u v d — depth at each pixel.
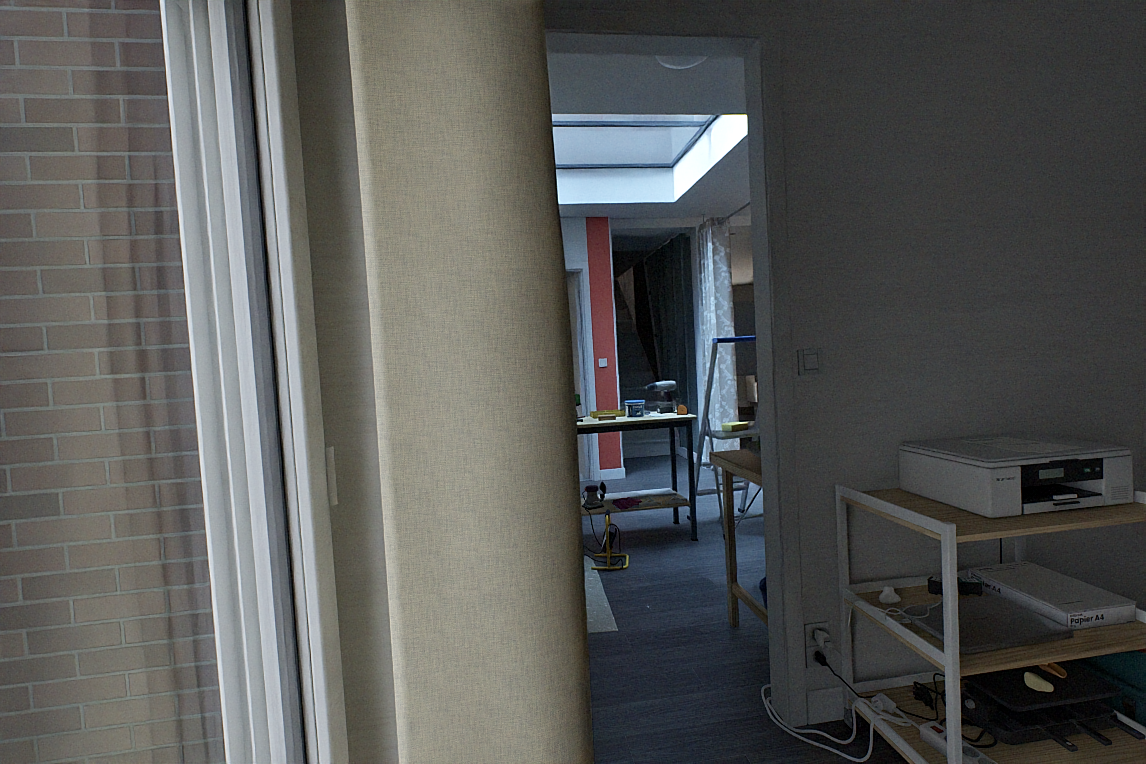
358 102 0.557
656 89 2.762
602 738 1.696
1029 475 1.337
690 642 2.228
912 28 1.684
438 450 0.578
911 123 1.695
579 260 5.178
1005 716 1.459
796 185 1.650
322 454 0.722
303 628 0.678
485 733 0.589
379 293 0.563
